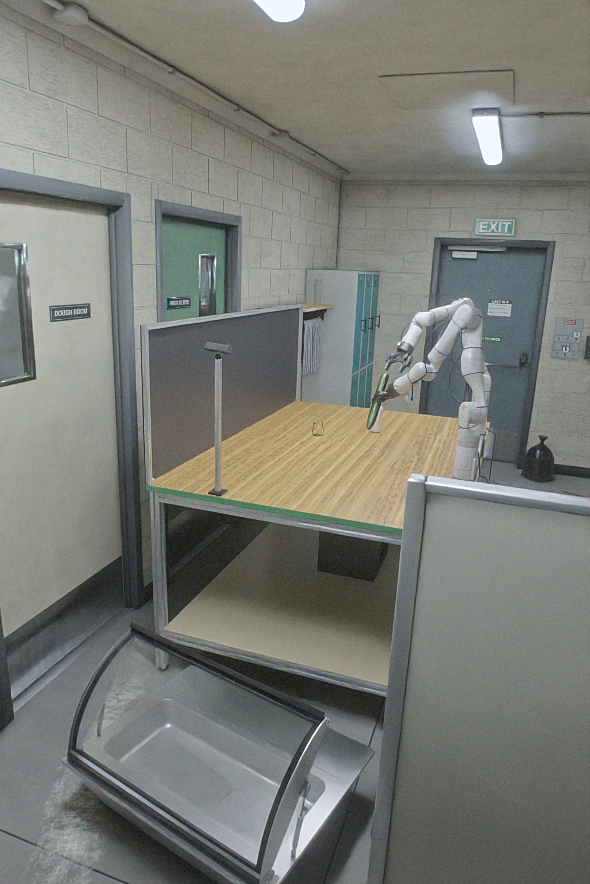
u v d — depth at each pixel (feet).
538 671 4.057
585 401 18.477
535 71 8.643
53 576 8.978
